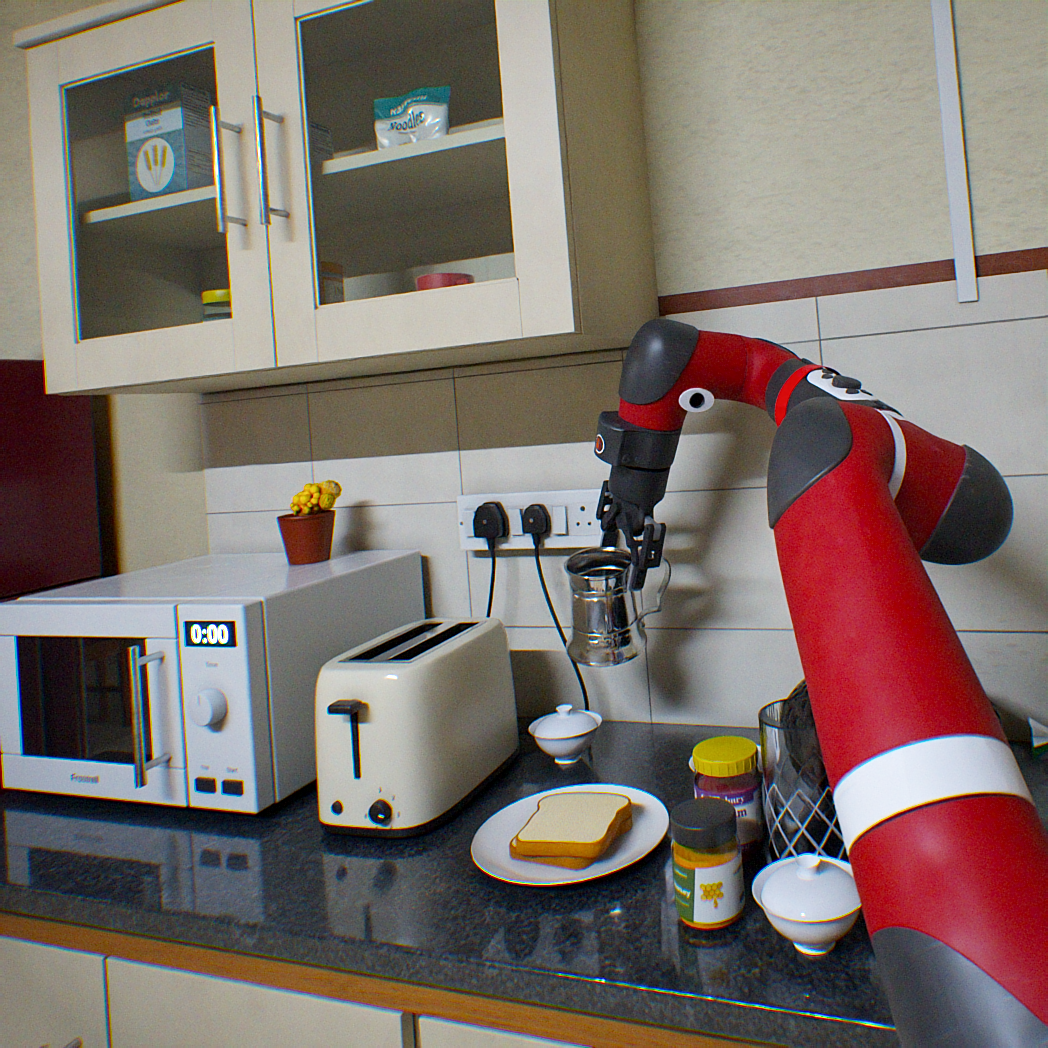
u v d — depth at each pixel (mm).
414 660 1024
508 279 1045
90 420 1600
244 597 1094
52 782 1163
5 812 1149
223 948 877
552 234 1021
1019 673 1108
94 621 1137
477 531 1307
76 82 1293
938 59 1138
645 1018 698
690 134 1267
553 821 929
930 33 1154
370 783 982
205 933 856
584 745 1146
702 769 877
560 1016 749
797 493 619
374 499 1445
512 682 1192
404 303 1091
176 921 869
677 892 776
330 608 1188
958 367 1134
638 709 1285
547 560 1336
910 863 427
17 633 1186
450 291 1068
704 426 1251
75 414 1574
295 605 1130
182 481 1600
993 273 1127
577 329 1019
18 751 1186
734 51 1245
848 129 1190
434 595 1406
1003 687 1115
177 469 1604
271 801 1068
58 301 1300
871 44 1180
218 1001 881
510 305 1040
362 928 813
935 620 524
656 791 1050
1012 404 1111
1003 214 1123
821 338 1194
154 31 1235
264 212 1112
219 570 1335
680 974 710
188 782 1082
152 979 912
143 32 1242
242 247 1180
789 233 1218
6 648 1194
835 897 711
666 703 1270
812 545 582
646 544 1061
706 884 759
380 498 1441
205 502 1581
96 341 1273
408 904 848
